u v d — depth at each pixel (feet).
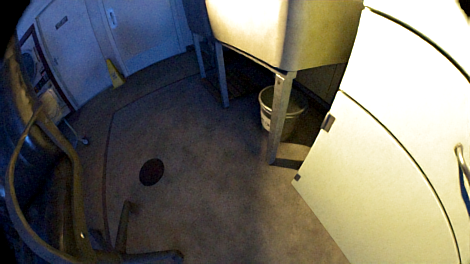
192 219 2.010
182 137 3.010
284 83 1.303
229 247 1.761
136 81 5.198
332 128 0.993
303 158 2.594
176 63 5.799
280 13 0.772
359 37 0.490
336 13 0.791
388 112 0.539
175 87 4.349
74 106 4.523
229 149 2.780
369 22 0.387
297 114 2.174
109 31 3.644
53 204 0.399
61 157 0.710
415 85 0.333
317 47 1.043
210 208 2.122
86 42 3.244
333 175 1.164
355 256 1.094
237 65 5.055
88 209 1.888
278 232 1.864
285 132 2.578
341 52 1.242
